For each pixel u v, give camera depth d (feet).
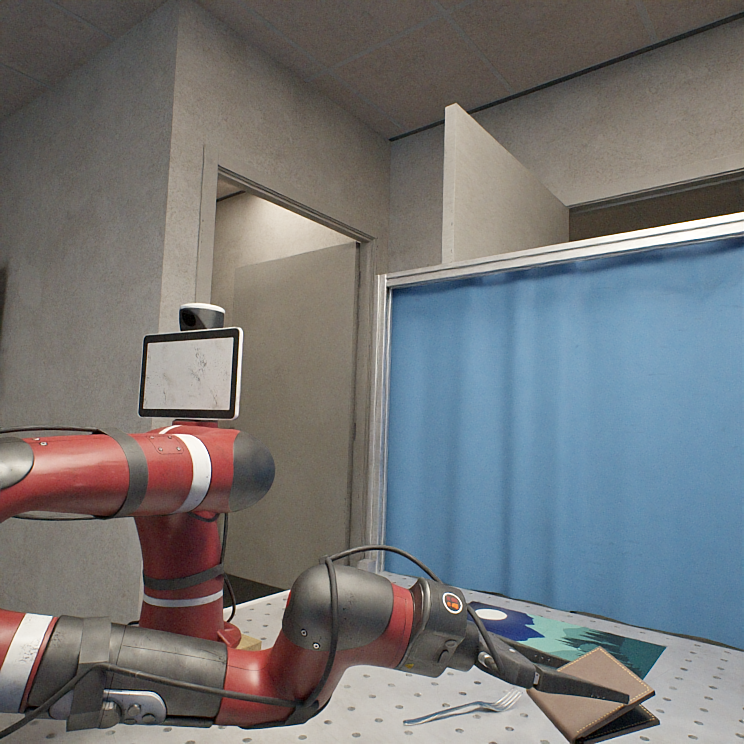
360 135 9.719
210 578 3.286
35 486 1.888
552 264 4.658
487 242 6.141
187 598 3.199
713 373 4.007
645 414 4.216
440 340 5.346
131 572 6.445
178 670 1.987
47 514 7.807
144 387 3.628
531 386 4.774
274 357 10.944
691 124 7.401
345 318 9.931
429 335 5.433
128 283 7.113
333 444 9.816
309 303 10.508
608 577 4.298
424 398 5.396
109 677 1.891
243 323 11.609
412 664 1.985
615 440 4.339
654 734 2.631
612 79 8.080
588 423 4.497
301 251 11.606
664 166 7.545
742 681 3.249
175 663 1.996
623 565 4.208
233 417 3.219
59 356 8.063
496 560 4.847
